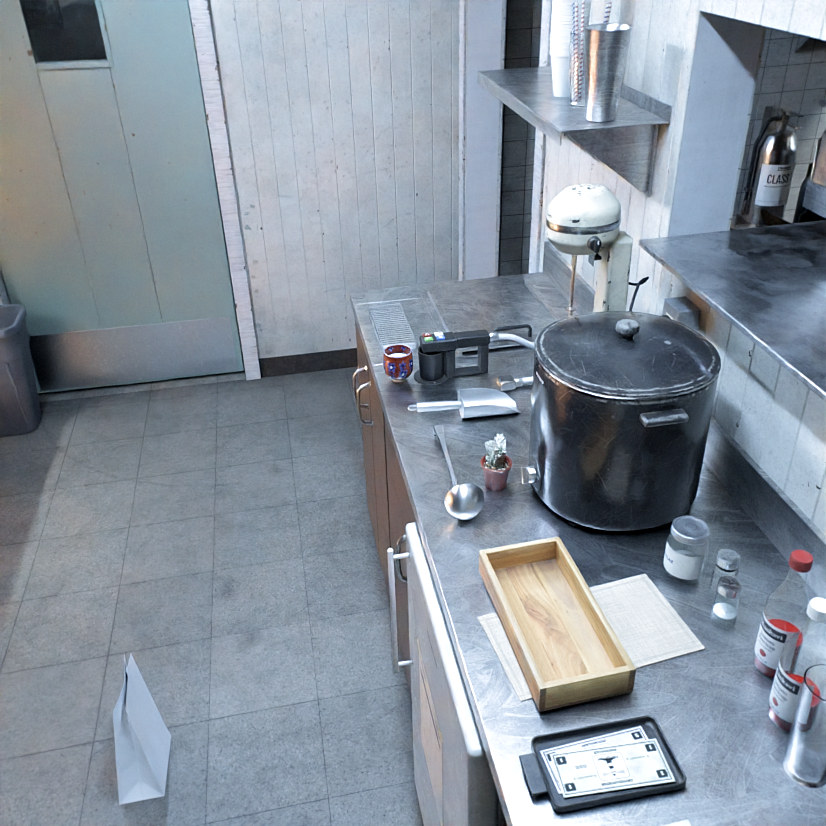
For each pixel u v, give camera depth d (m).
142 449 3.513
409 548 1.686
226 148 3.455
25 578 2.869
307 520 3.087
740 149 1.791
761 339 1.427
